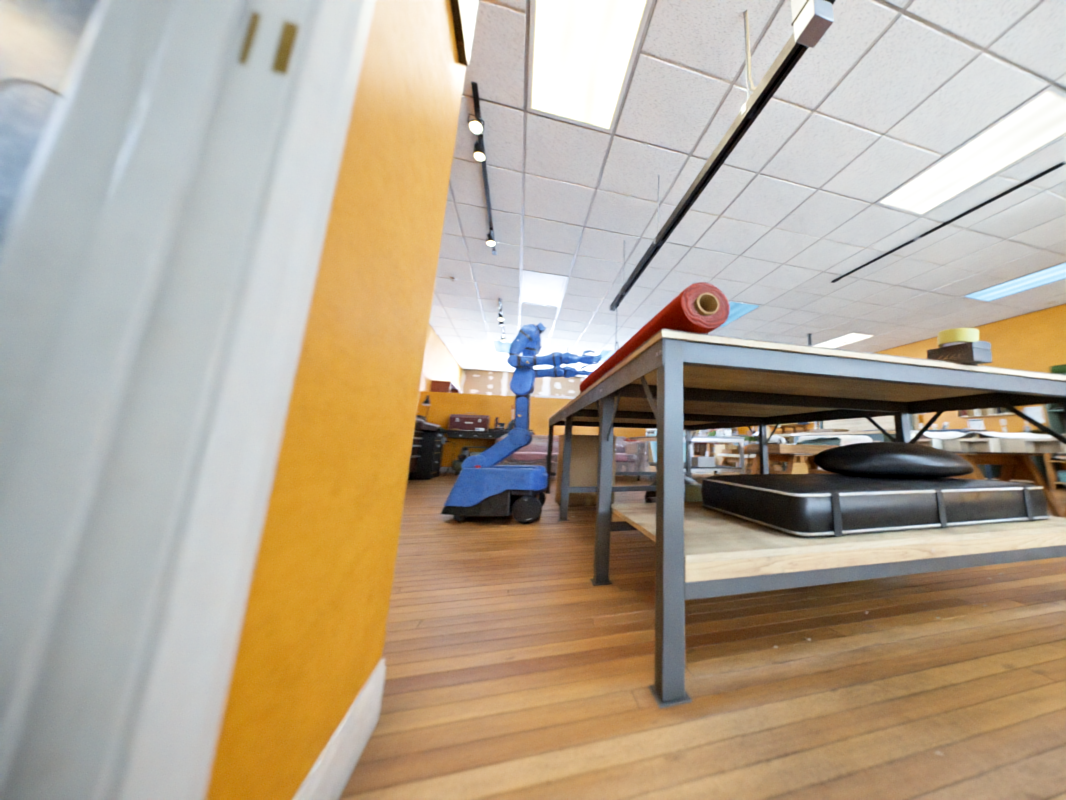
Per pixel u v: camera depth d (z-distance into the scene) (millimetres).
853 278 4911
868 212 3538
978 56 2127
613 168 3031
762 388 1649
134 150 267
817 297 5548
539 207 3546
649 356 987
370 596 620
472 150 2868
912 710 741
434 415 6420
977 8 1895
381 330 570
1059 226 3709
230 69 306
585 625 1068
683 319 894
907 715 727
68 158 264
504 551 1789
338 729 532
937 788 571
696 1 1885
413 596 1250
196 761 259
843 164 2948
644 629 1050
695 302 890
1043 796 560
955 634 1051
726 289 5317
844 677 845
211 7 300
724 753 629
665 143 2772
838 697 776
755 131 2654
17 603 211
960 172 3014
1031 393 1316
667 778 580
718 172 3056
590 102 2452
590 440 3260
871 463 1321
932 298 5511
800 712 730
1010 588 1412
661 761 611
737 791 560
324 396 421
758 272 4787
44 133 612
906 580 1481
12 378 235
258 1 322
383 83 504
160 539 241
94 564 230
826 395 1833
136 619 231
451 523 2391
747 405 2323
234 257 282
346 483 495
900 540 1009
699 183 2243
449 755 616
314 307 386
